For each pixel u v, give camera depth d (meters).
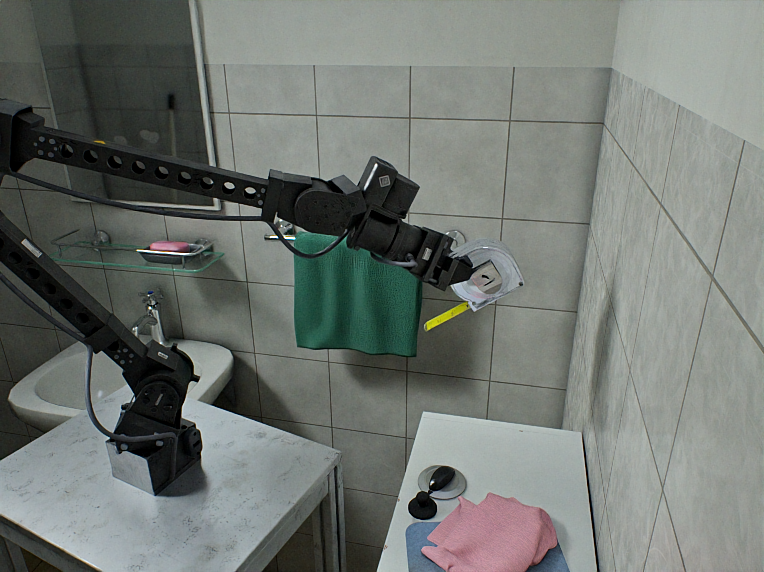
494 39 1.114
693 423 0.450
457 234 1.272
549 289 1.282
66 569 0.795
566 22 1.076
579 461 0.966
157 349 0.848
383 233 0.796
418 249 0.810
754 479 0.336
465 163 1.217
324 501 0.952
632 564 0.601
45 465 0.921
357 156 1.263
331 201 0.761
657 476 0.537
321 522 0.984
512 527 0.805
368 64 1.184
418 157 1.234
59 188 0.709
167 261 1.336
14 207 1.521
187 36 1.230
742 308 0.375
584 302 1.178
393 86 1.189
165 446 0.853
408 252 0.809
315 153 1.282
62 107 1.361
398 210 0.787
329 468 0.921
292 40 1.199
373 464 1.586
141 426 0.831
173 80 1.274
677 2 0.621
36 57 1.342
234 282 1.459
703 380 0.436
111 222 1.472
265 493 0.863
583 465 0.957
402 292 1.271
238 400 1.605
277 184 0.756
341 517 0.993
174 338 1.563
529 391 1.392
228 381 1.445
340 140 1.258
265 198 0.757
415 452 0.988
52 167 1.448
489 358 1.381
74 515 0.826
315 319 1.350
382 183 0.767
